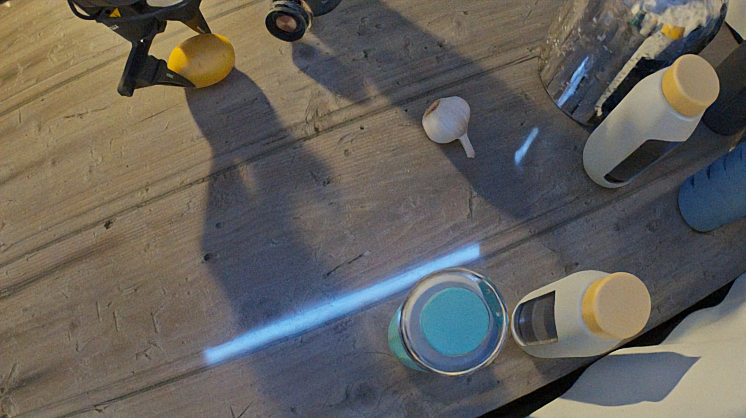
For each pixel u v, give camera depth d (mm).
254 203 670
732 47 732
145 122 694
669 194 676
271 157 683
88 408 607
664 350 498
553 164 684
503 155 686
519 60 717
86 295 640
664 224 666
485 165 683
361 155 685
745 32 725
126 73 585
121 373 619
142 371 620
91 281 645
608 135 584
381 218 666
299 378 622
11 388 609
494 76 711
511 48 722
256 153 685
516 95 705
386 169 681
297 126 693
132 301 640
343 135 691
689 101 452
